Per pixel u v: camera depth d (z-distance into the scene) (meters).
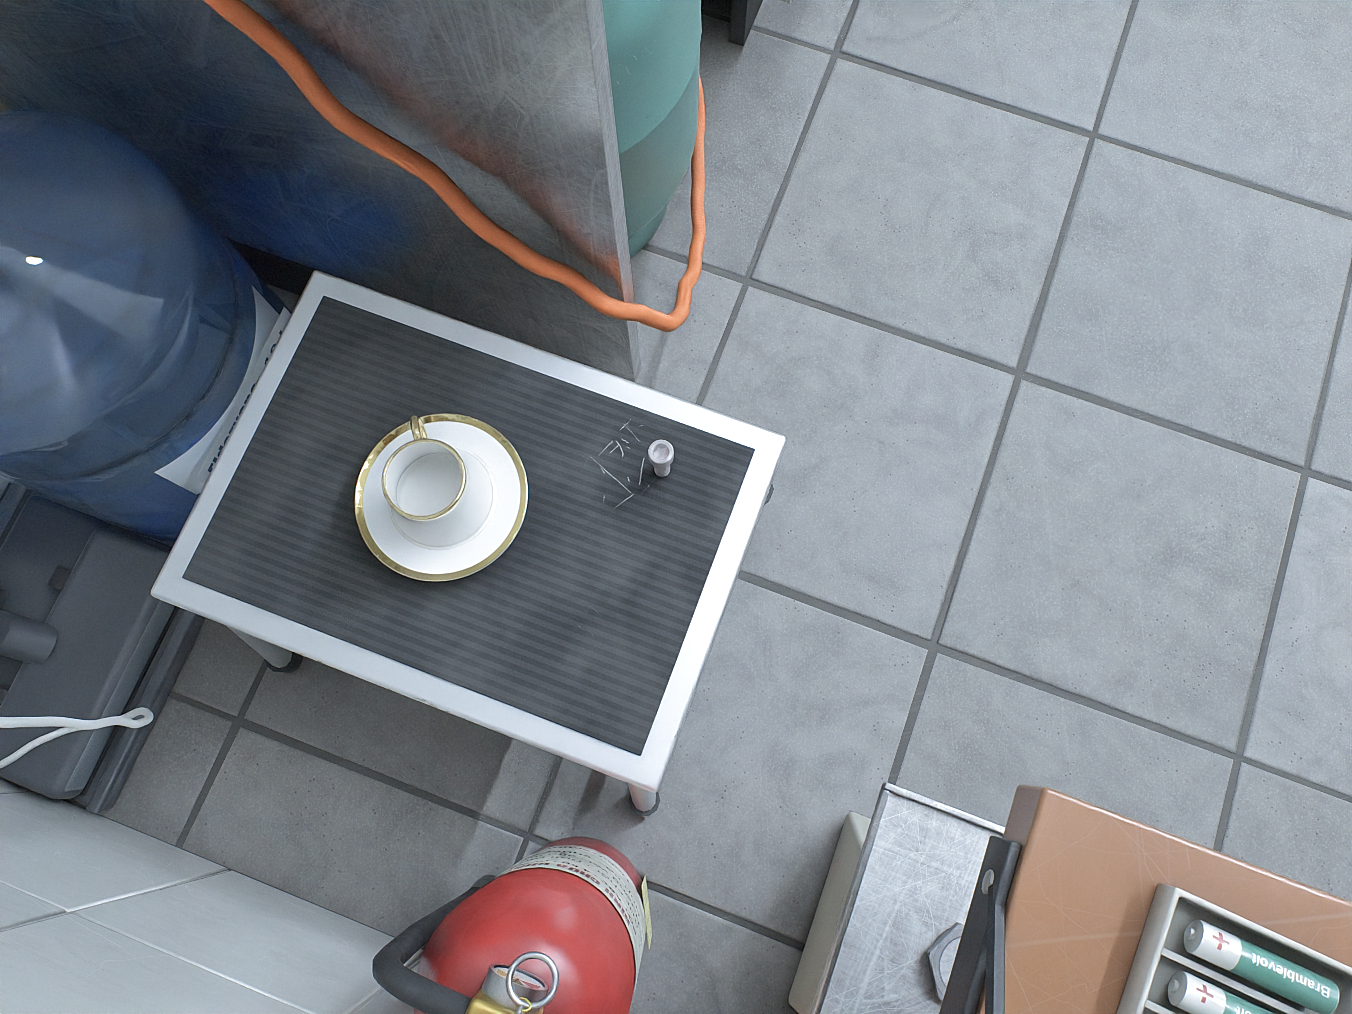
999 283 1.082
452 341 0.775
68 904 0.703
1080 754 0.963
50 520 0.999
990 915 0.317
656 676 0.712
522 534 0.738
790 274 1.085
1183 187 1.110
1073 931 0.314
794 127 1.129
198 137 0.778
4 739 0.903
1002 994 0.295
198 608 0.729
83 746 0.905
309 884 0.935
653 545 0.736
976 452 1.035
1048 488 1.027
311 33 0.578
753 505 0.747
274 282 1.068
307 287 0.791
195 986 0.647
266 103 0.682
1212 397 1.050
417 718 0.972
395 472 0.690
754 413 1.047
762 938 0.922
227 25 0.604
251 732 0.969
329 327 0.778
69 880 0.749
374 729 0.969
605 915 0.629
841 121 1.132
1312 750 0.963
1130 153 1.120
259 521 0.741
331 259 0.932
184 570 0.736
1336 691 0.976
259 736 0.968
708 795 0.953
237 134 0.746
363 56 0.581
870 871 0.710
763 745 0.965
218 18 0.600
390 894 0.933
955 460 1.033
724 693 0.977
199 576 0.731
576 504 0.743
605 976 0.588
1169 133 1.128
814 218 1.102
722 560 0.737
